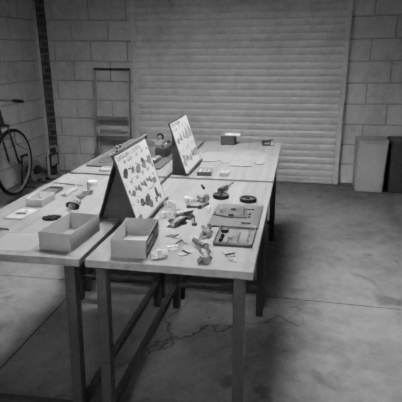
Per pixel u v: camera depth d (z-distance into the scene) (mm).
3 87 5584
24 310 3123
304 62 5650
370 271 3637
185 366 2567
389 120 5684
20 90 5912
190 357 2639
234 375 1868
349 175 5930
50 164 6204
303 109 5767
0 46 5508
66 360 2628
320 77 5650
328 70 5623
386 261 3805
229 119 5955
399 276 3562
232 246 1942
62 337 2831
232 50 5754
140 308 2779
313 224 4585
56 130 6474
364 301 3214
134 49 5914
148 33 5892
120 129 6306
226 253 1874
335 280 3495
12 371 2552
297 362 2600
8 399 2101
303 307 3136
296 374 2507
